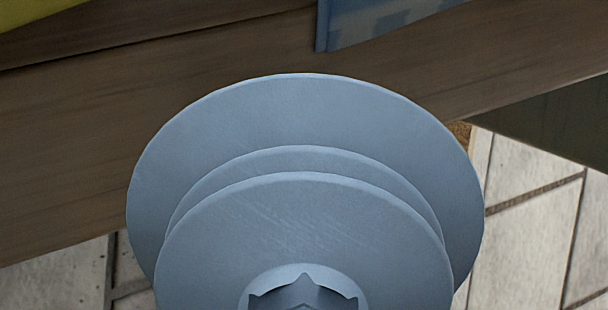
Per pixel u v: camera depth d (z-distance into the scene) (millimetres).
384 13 794
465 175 190
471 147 2674
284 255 178
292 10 754
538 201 2927
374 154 185
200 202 178
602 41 997
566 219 3037
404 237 178
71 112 659
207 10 704
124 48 673
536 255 2989
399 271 180
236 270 180
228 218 177
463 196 191
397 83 836
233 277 180
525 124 2184
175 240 180
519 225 2899
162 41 689
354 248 178
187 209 184
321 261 178
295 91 182
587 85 2104
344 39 782
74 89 656
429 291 183
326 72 785
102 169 684
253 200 176
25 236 661
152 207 192
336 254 178
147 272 200
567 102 2131
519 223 2896
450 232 193
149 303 2158
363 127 184
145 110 693
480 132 2686
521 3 907
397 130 185
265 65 747
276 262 178
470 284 2836
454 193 190
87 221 687
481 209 193
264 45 742
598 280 3233
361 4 777
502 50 907
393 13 800
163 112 702
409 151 186
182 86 707
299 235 177
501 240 2865
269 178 175
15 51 625
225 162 185
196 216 178
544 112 2159
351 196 175
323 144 184
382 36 812
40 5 595
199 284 182
